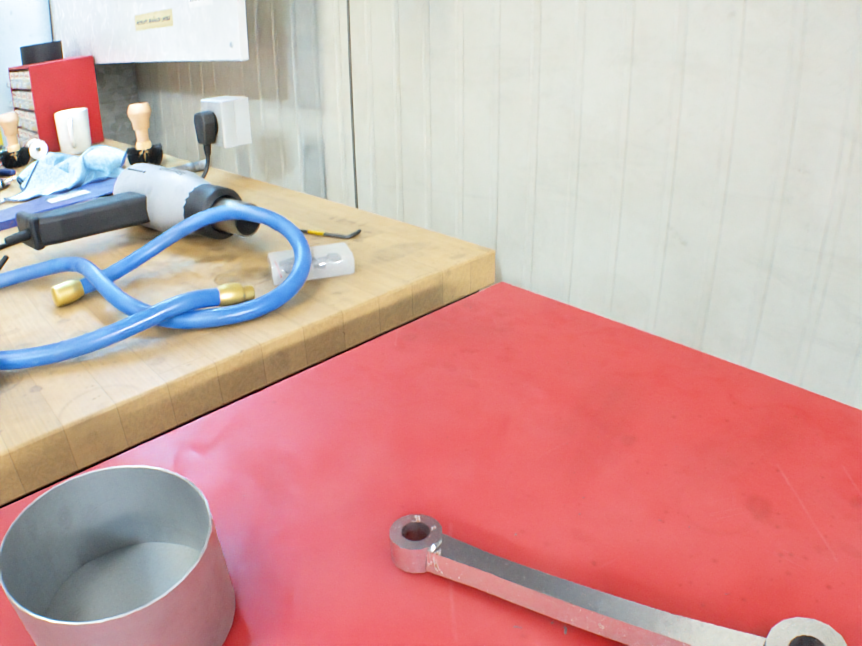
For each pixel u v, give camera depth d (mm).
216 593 233
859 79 513
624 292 781
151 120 1608
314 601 263
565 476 339
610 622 235
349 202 1107
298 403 404
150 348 506
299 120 1138
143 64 1551
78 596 252
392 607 261
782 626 211
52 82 1301
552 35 731
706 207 670
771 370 672
